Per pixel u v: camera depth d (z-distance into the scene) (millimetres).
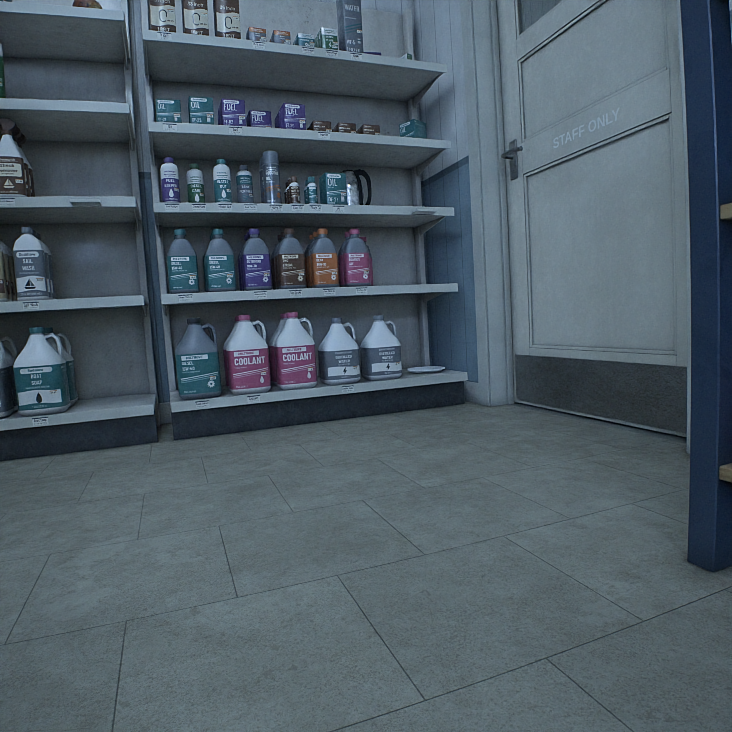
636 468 1245
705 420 730
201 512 1124
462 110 2190
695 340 734
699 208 708
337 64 2073
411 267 2561
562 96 1805
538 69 1902
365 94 2379
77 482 1396
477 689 540
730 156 687
